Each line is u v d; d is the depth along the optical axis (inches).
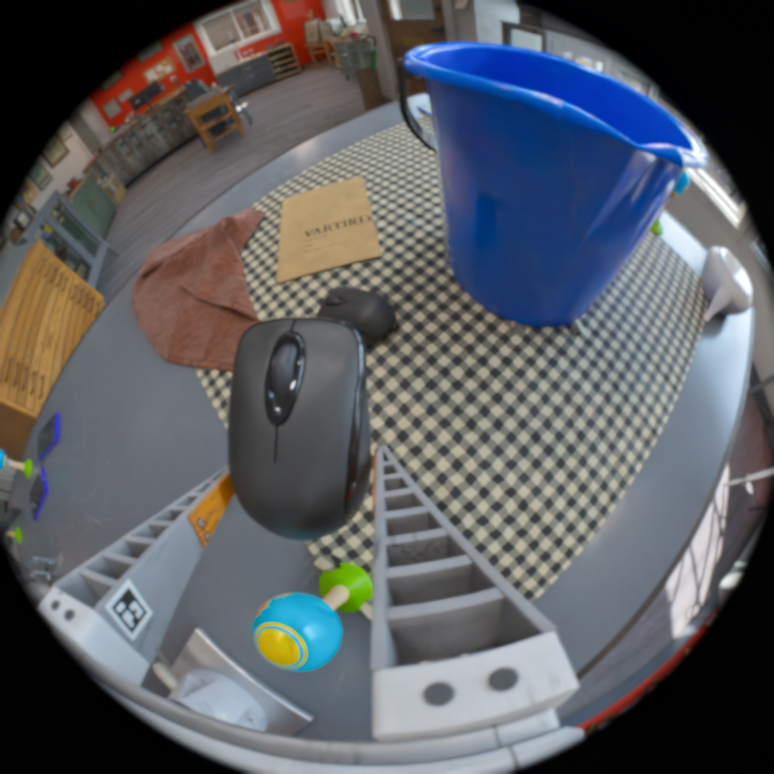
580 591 9.08
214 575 11.65
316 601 6.56
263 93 133.77
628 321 12.51
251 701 8.28
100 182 91.37
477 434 12.15
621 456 10.62
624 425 11.02
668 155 3.06
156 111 88.24
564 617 8.80
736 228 24.20
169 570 2.71
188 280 17.67
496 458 11.70
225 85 125.92
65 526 13.76
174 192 92.71
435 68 4.70
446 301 14.39
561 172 5.61
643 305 12.62
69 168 73.74
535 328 13.23
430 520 3.03
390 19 44.02
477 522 10.99
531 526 10.53
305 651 5.08
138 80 87.80
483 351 13.26
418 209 16.87
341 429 4.29
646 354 11.79
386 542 2.63
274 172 21.49
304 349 4.49
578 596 9.02
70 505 14.27
